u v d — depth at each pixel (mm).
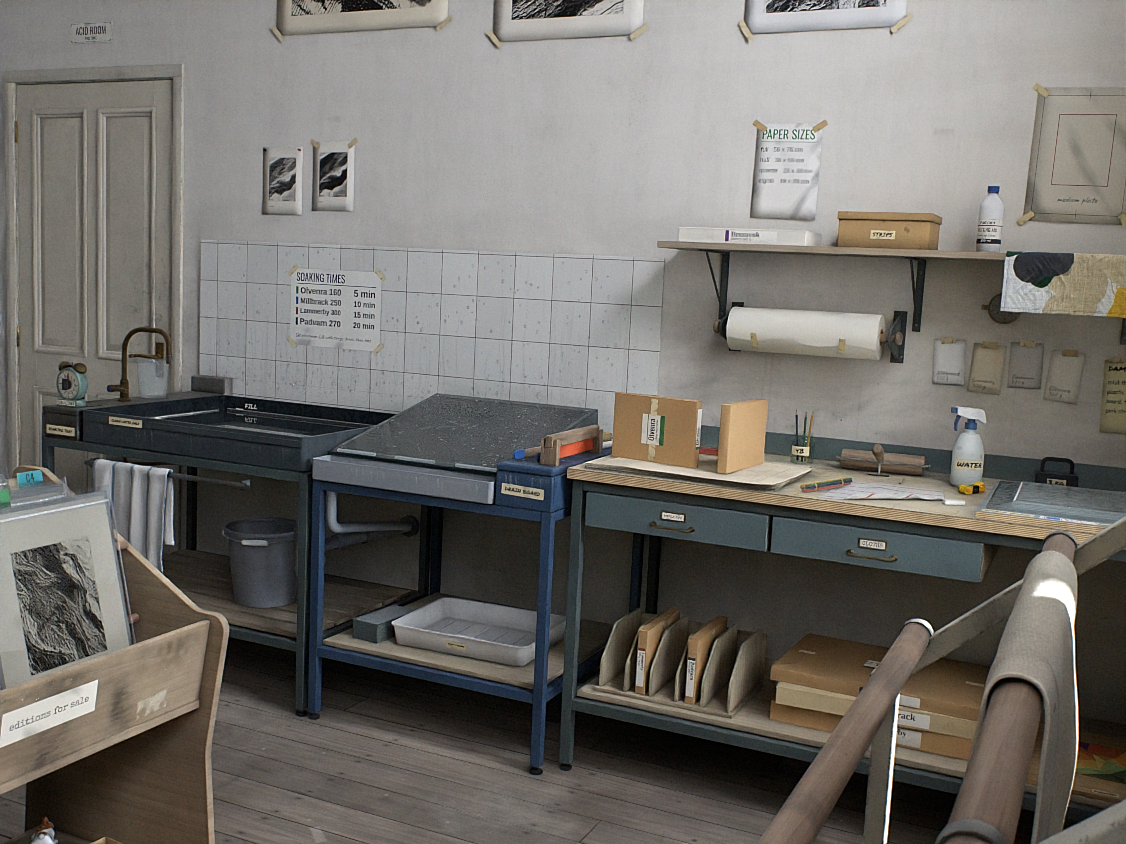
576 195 4082
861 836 3152
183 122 4792
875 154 3640
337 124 4476
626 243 4019
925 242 3376
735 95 3810
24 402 5339
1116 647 3477
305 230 4585
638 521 3297
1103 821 610
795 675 3286
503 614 3985
